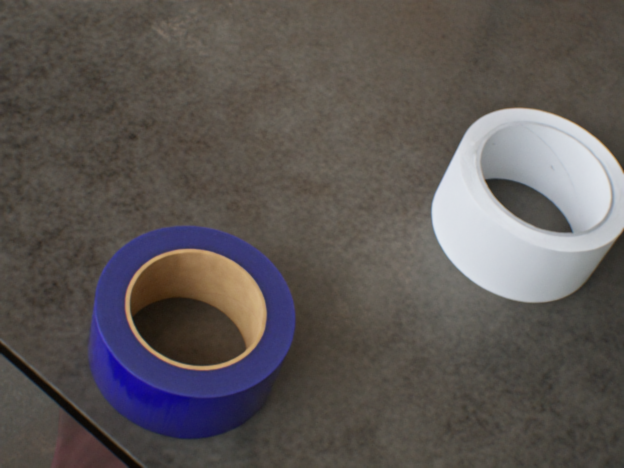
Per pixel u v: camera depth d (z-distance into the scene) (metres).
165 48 0.711
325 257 0.645
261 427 0.573
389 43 0.762
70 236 0.613
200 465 0.554
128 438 0.553
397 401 0.601
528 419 0.614
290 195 0.666
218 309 0.608
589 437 0.616
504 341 0.640
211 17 0.737
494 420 0.608
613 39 0.820
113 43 0.703
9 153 0.636
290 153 0.685
